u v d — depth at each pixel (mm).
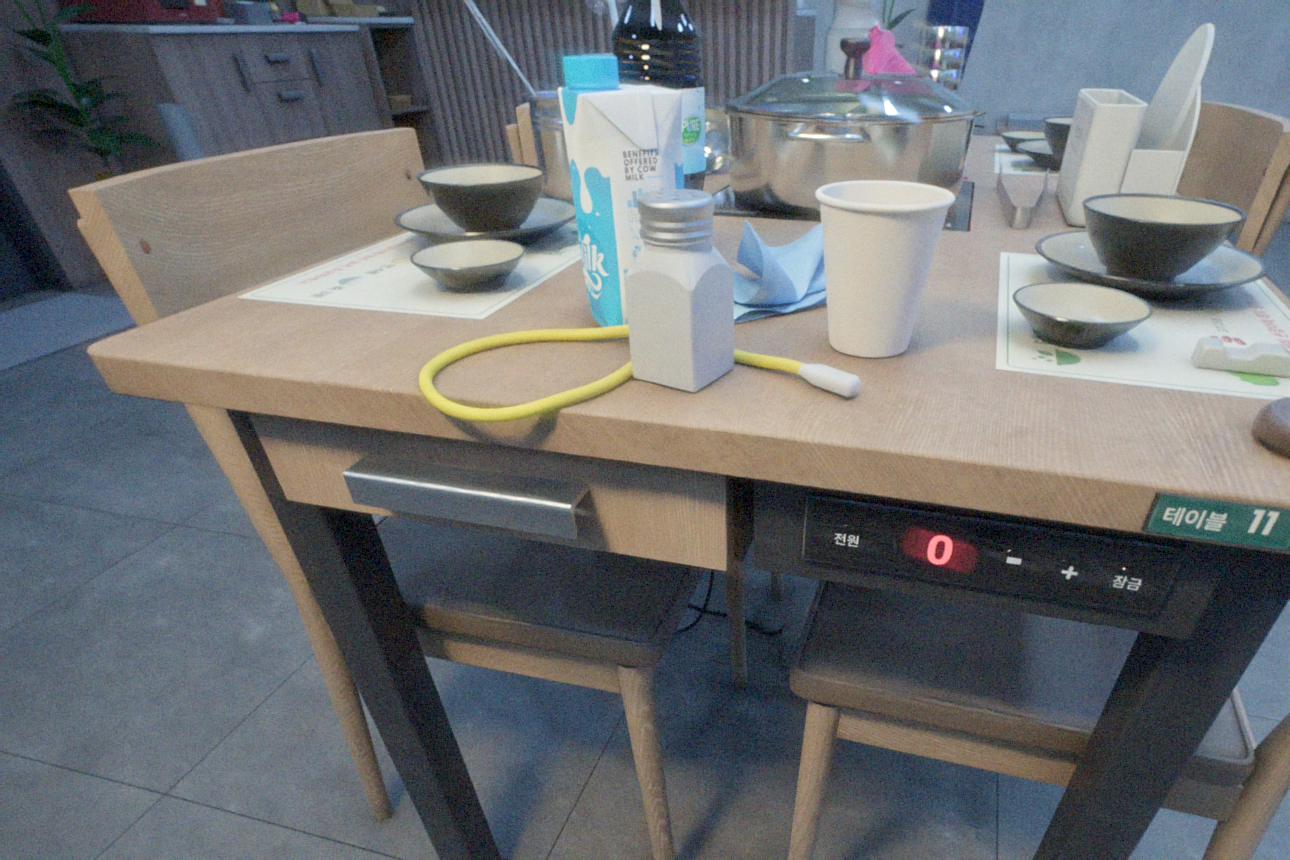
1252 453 361
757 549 445
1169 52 3799
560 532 443
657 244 372
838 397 409
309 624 788
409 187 844
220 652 1313
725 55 3100
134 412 2100
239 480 684
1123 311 483
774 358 431
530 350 465
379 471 461
